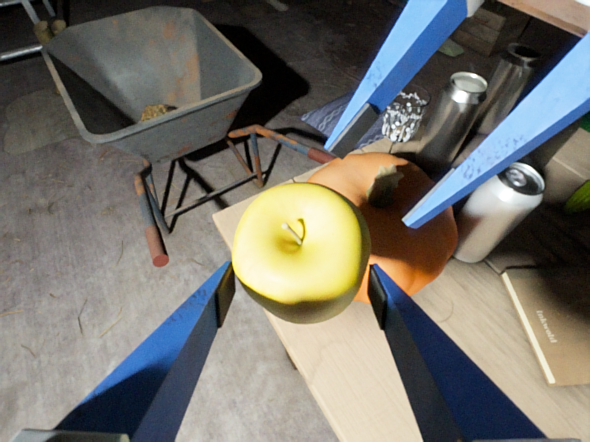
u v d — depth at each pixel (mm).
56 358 1074
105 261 1312
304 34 2680
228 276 151
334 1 3179
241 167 1668
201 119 1099
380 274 150
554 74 115
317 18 2899
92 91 1272
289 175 1636
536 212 522
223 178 1617
